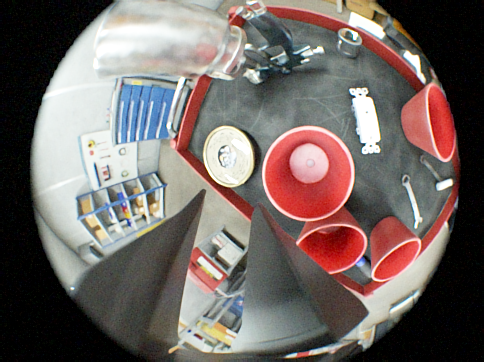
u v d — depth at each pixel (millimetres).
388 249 80
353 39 76
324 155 184
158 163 2228
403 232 73
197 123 316
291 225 251
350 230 154
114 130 781
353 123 151
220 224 1651
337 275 192
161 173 2248
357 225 108
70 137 470
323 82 156
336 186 137
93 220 955
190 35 58
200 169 312
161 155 2088
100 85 570
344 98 146
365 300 668
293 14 105
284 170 201
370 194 156
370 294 114
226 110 263
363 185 162
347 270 193
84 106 510
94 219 974
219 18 58
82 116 546
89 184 974
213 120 287
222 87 253
